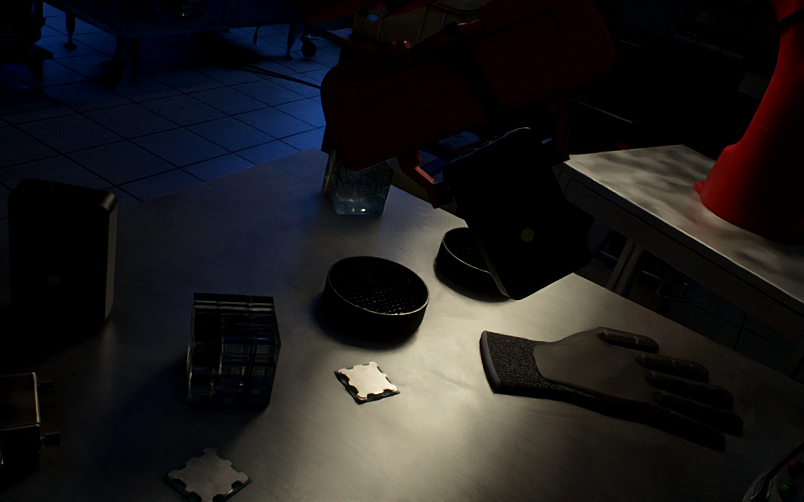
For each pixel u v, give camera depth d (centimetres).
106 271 54.0
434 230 85.6
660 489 56.1
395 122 49.3
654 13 415.1
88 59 359.4
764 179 102.6
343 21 524.9
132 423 49.2
